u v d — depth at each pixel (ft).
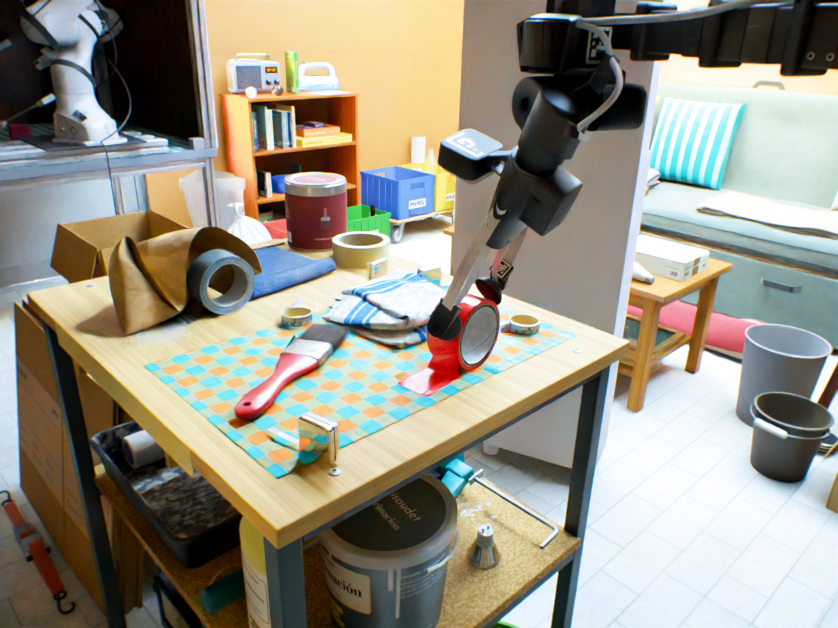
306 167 12.430
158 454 3.658
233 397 2.367
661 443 6.558
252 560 2.345
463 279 2.218
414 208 12.321
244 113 10.485
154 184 10.700
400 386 2.470
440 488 2.741
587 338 2.913
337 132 11.828
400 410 2.314
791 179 10.333
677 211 9.496
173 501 3.245
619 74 1.774
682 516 5.568
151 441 3.632
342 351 2.723
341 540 2.448
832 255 8.146
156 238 3.084
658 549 5.202
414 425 2.237
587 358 2.734
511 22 4.794
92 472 3.588
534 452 5.968
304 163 12.374
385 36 12.949
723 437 6.685
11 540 5.101
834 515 5.629
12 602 4.560
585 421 3.047
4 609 4.504
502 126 5.083
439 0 13.607
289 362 2.511
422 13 13.406
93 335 2.807
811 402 6.151
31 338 4.953
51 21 6.217
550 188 1.957
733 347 8.165
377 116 13.397
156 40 7.951
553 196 1.956
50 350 3.284
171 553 3.100
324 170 12.731
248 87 10.777
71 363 3.336
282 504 1.850
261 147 11.038
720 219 9.099
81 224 5.296
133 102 8.881
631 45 1.898
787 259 8.541
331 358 2.662
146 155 7.051
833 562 5.121
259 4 11.011
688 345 8.656
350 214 12.248
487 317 2.654
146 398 2.350
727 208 9.148
